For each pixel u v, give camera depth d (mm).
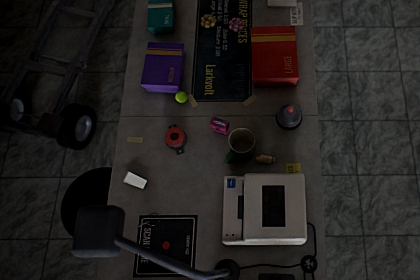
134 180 1032
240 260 1016
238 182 975
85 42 2002
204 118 1160
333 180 2037
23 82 2219
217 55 1239
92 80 2230
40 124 1826
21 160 2052
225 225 936
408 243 1926
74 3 2423
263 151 1125
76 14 2069
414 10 2440
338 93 2222
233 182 965
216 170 1103
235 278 990
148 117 1159
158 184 1086
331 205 1989
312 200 1076
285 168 1108
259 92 1194
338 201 1997
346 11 2430
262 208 912
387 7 2446
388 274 1873
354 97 2214
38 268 1860
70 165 2046
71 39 2327
